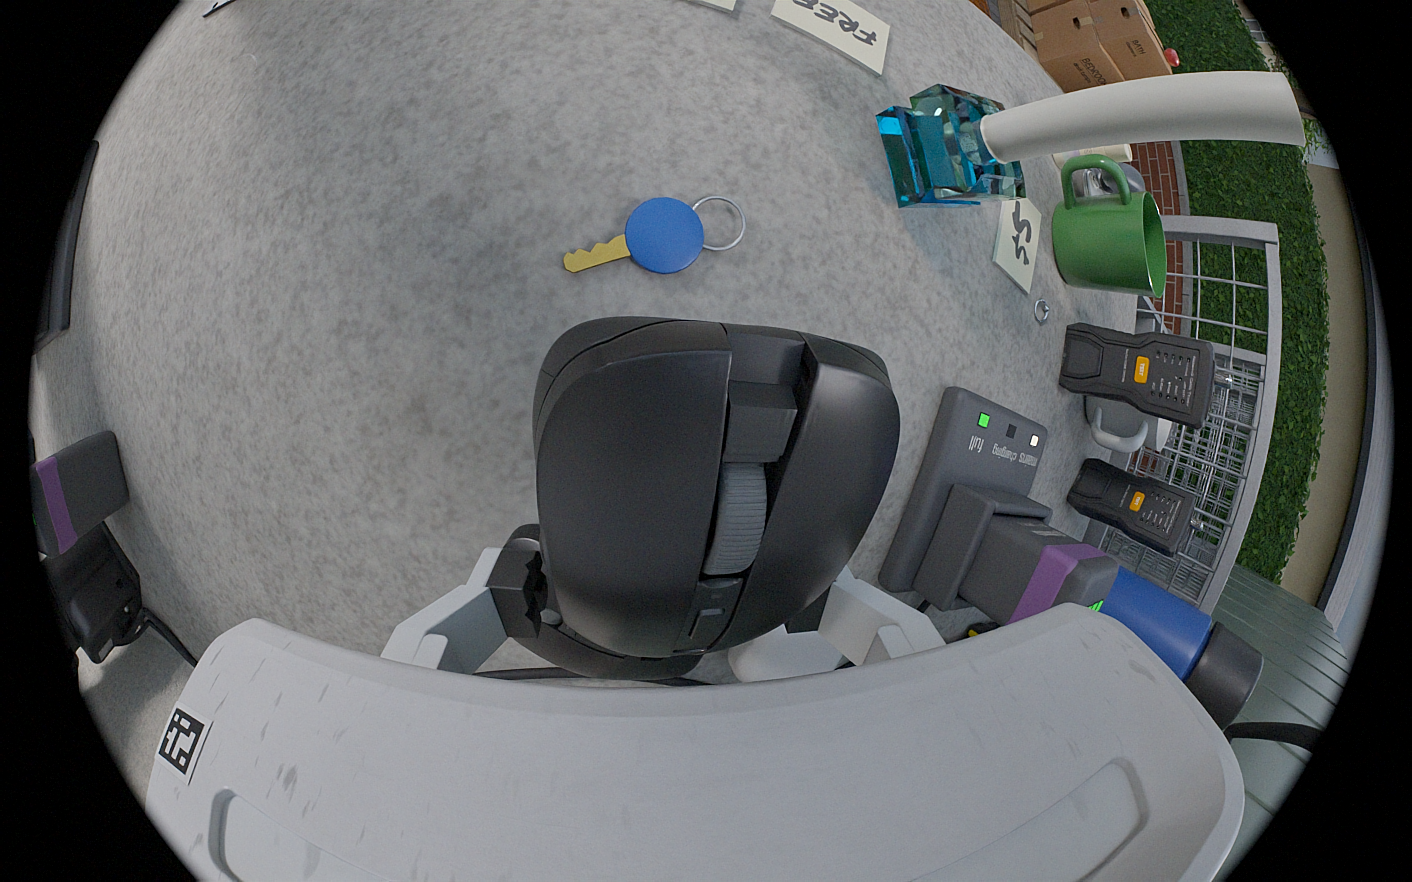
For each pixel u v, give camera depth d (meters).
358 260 0.116
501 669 0.177
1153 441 0.212
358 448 0.134
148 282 0.061
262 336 0.106
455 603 0.075
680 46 0.129
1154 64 0.493
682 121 0.141
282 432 0.119
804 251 0.170
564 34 0.114
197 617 0.104
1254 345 0.716
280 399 0.116
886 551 0.231
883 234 0.179
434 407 0.142
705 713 0.052
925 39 0.155
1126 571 0.222
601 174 0.138
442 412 0.143
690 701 0.054
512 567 0.090
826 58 0.147
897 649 0.070
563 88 0.123
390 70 0.094
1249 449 0.335
